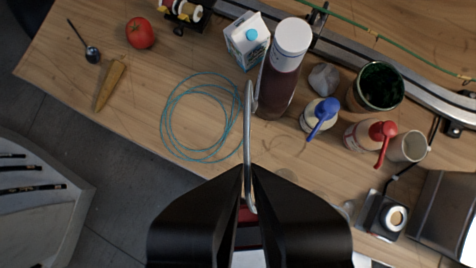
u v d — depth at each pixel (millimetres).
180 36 500
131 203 1406
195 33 529
